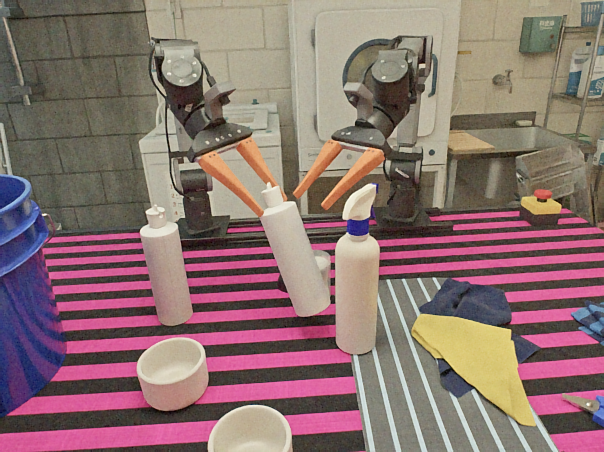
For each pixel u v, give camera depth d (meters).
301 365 0.666
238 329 0.752
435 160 1.864
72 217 2.495
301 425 0.564
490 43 2.254
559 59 2.311
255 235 1.049
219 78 2.237
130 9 2.064
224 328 0.756
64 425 0.575
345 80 1.667
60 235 1.139
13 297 0.571
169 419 0.580
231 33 2.153
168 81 0.618
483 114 2.391
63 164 2.365
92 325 0.776
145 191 2.461
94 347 0.721
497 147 2.399
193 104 0.678
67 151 2.337
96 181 2.417
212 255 1.006
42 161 2.350
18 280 0.577
